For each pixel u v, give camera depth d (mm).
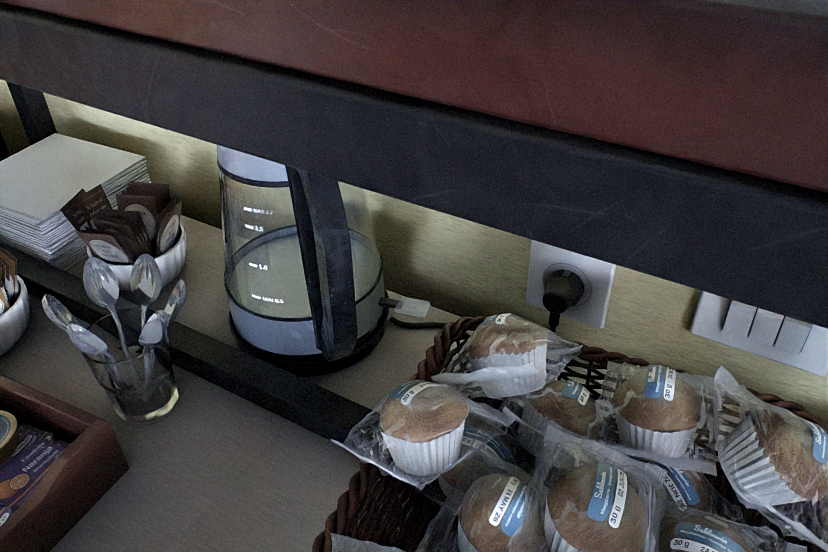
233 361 670
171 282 816
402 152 183
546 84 157
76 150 911
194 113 217
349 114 185
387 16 168
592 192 161
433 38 165
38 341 740
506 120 168
